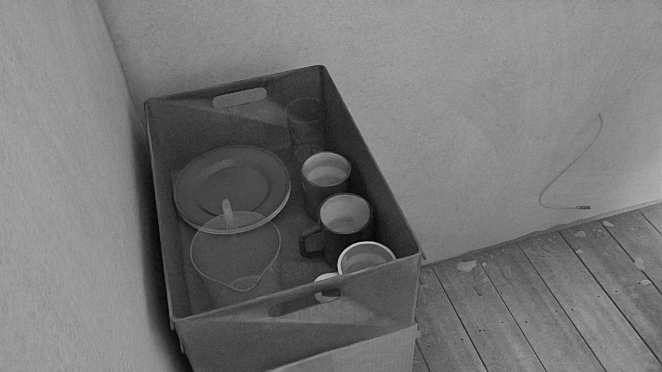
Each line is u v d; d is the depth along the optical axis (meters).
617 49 1.301
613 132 1.506
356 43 1.085
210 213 0.963
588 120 1.442
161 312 0.770
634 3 1.223
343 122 0.952
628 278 1.651
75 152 0.512
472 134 1.352
